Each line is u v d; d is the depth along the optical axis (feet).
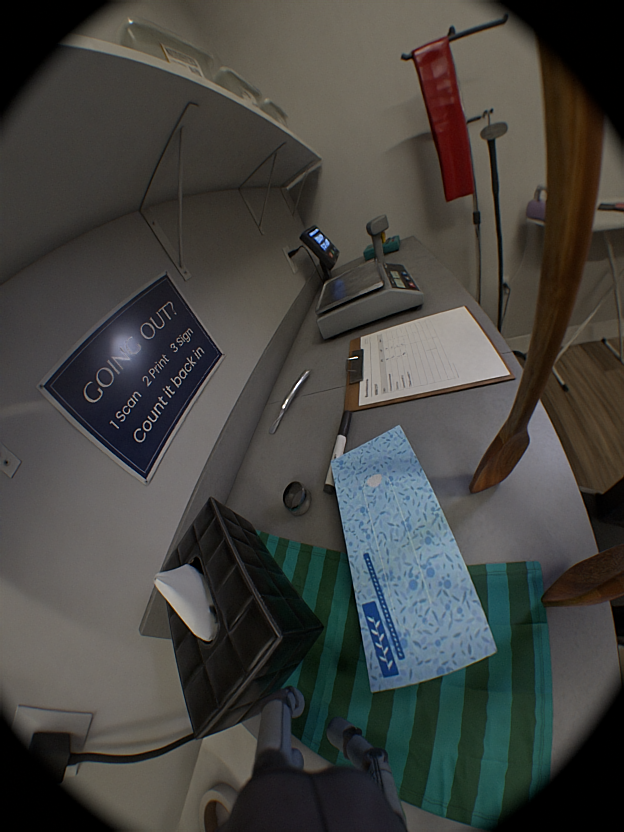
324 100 1.695
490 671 0.260
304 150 1.702
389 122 1.703
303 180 2.436
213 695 0.332
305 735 0.362
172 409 1.083
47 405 0.496
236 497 1.285
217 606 0.518
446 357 0.986
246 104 0.672
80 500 0.587
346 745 0.230
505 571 0.384
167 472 1.022
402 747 0.247
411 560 0.485
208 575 0.608
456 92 0.874
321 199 2.852
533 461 0.481
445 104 1.023
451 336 1.048
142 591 0.749
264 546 0.904
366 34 0.896
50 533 0.440
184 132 0.586
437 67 0.773
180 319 1.157
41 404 0.472
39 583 0.344
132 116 0.324
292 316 2.391
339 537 0.792
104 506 0.684
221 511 0.836
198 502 1.118
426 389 0.953
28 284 0.382
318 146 2.226
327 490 0.916
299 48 1.173
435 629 0.344
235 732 0.512
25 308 0.386
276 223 2.387
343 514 0.697
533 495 0.433
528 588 0.313
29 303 0.399
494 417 0.669
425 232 2.670
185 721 0.651
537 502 0.413
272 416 1.631
